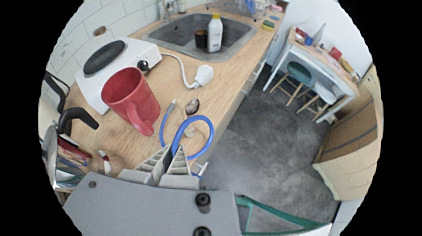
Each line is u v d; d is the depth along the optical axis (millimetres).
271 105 1377
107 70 220
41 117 81
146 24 467
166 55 337
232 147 1124
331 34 745
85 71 206
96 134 211
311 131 1243
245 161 1067
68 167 66
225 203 53
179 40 591
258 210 863
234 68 320
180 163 101
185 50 345
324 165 871
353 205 452
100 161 131
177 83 284
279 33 1196
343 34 604
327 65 722
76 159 83
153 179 84
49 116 120
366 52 411
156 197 54
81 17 156
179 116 243
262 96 1431
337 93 1210
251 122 1256
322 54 797
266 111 1332
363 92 739
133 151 204
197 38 573
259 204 605
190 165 201
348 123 833
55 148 51
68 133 189
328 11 543
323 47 919
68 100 249
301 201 876
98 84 200
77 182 76
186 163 99
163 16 453
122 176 71
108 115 235
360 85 737
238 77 304
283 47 1278
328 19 629
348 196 587
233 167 1039
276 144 1154
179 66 313
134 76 192
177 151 117
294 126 1262
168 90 273
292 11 868
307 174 1005
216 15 439
